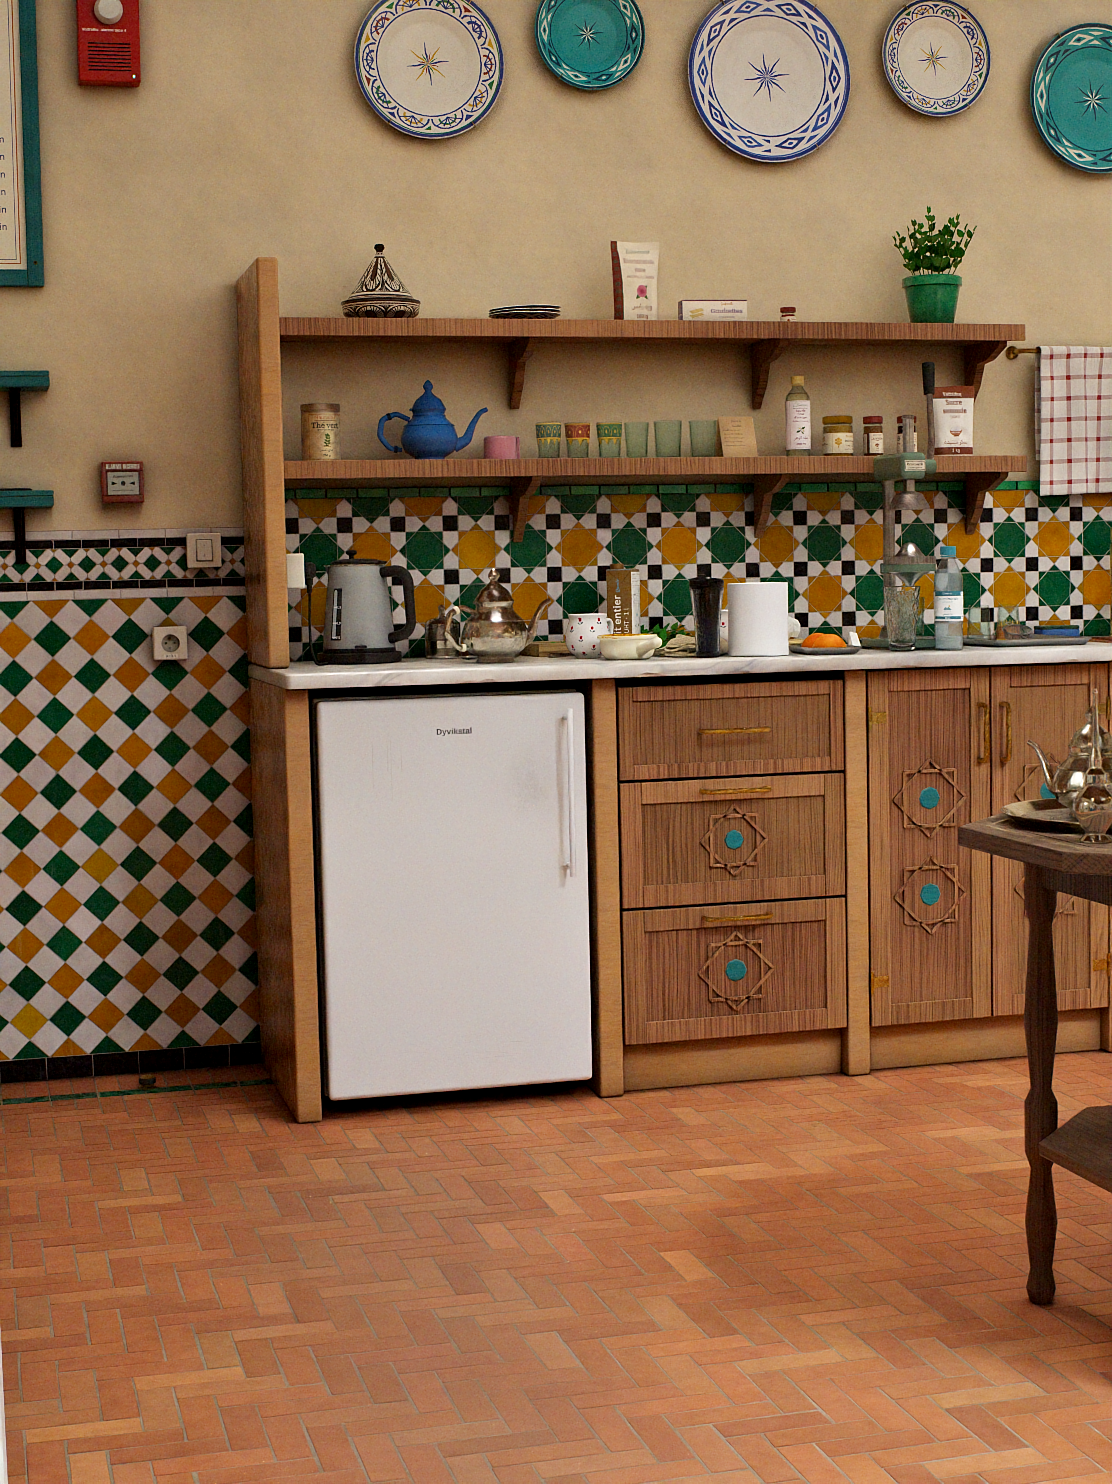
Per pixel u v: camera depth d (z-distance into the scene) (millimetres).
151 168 4752
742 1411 2846
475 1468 2681
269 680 4526
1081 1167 2990
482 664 4533
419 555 4956
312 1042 4393
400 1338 3147
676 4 5032
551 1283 3383
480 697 4438
